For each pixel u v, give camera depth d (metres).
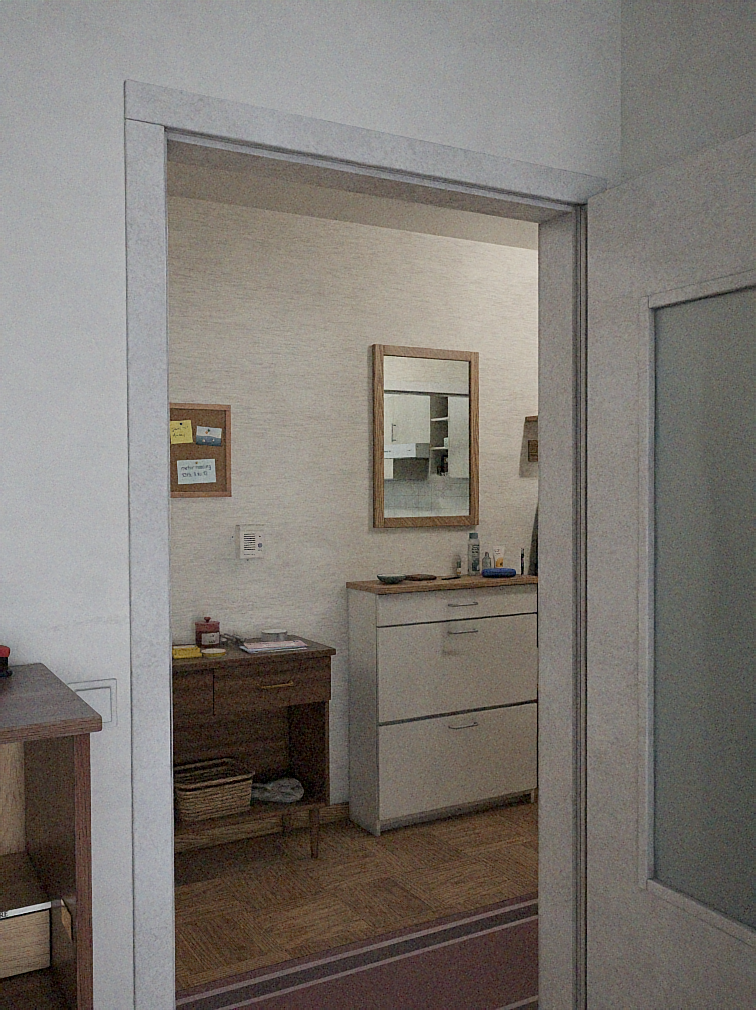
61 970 1.237
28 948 1.281
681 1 1.938
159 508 1.580
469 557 4.157
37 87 1.486
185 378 3.588
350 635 3.919
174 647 3.368
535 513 4.439
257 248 3.723
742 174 1.622
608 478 1.935
